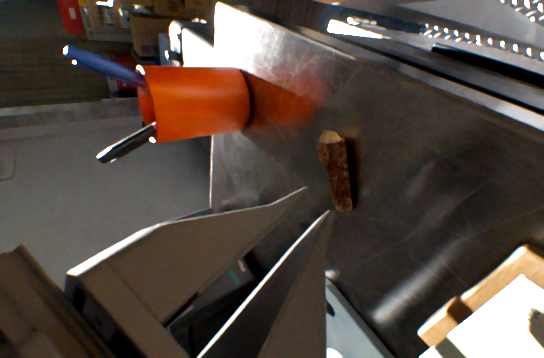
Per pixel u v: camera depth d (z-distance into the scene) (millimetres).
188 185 750
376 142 142
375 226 157
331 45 154
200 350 362
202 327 313
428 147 120
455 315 121
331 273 204
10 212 569
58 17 3688
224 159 327
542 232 94
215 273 62
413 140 125
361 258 173
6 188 619
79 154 768
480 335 99
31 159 714
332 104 161
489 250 110
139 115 940
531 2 660
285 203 96
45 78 3013
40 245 523
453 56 215
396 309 159
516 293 86
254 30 208
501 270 101
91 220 594
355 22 356
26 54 2787
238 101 229
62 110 796
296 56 176
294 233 234
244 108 235
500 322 92
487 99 113
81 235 559
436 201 123
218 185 369
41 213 583
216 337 100
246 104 235
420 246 135
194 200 707
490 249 109
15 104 2993
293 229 234
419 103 118
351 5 134
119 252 53
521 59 476
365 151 149
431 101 114
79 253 526
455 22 176
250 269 324
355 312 188
